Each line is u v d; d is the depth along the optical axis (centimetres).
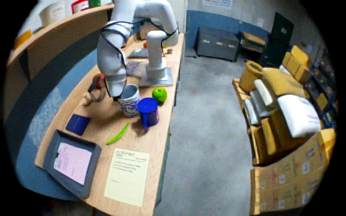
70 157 35.9
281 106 77.3
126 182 34.2
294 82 84.6
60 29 32.1
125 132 48.1
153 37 50.3
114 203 28.3
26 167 15.7
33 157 23.0
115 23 24.5
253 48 236.7
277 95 87.7
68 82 51.0
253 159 111.2
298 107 59.1
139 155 41.5
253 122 130.6
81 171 32.9
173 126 151.9
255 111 134.2
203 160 121.3
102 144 43.7
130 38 116.0
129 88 52.0
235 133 142.1
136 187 33.3
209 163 118.5
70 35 41.6
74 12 29.8
